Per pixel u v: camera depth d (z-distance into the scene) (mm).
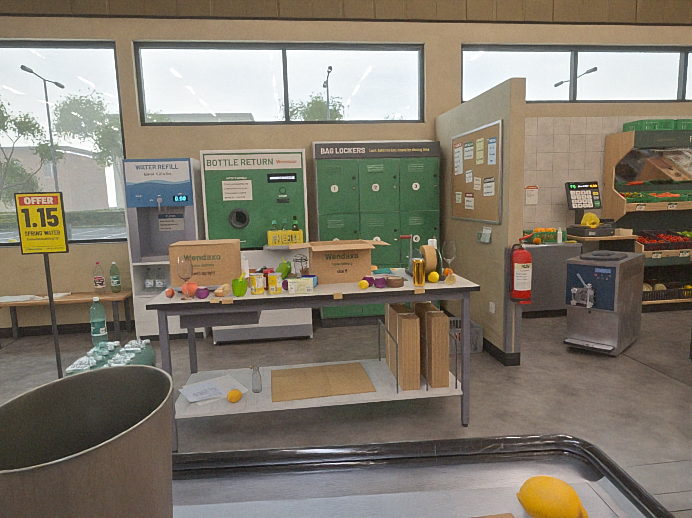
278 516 789
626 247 5126
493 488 846
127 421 684
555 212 5468
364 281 2584
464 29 5054
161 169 4387
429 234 4848
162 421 559
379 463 936
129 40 4659
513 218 3521
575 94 5378
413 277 2628
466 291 2596
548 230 5165
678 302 5154
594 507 788
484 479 894
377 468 937
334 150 4612
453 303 4819
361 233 4758
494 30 5095
